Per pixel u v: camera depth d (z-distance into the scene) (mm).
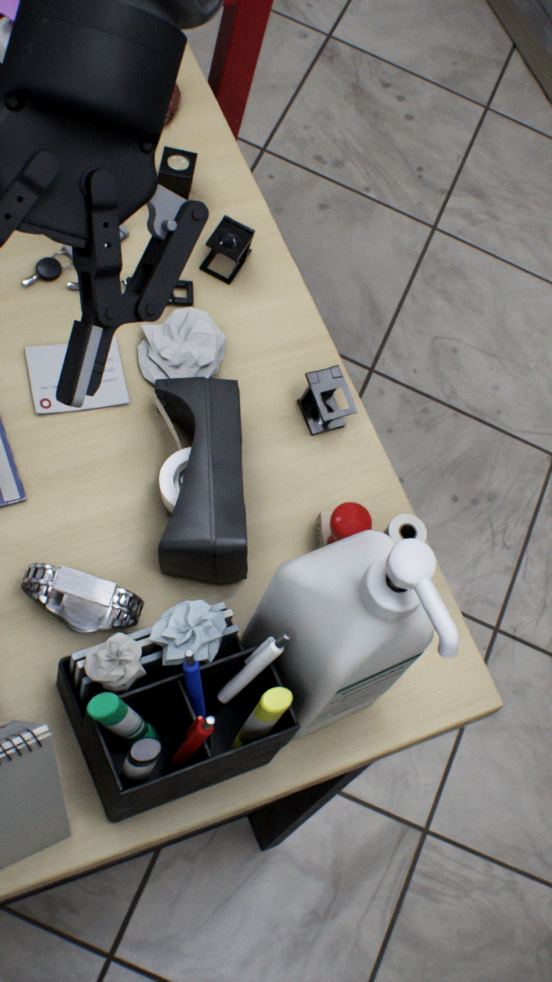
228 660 837
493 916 1648
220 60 1364
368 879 1638
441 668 973
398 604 743
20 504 961
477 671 978
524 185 2219
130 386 1025
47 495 969
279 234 1121
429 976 1597
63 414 1002
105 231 546
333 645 780
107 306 559
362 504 1021
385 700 953
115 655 822
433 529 1883
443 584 1005
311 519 1006
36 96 514
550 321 2098
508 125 2276
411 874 1653
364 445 1045
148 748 766
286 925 1591
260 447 1025
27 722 823
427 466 1928
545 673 1818
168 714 880
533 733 1774
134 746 764
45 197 537
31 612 926
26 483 970
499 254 2138
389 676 855
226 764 837
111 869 1578
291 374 1060
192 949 1554
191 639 836
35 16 512
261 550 986
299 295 1097
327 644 784
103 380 1021
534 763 1754
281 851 1631
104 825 870
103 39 508
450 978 1601
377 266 2073
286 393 1051
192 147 1145
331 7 2318
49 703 900
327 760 923
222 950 1561
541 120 2300
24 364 1014
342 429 1047
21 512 959
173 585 958
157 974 1532
